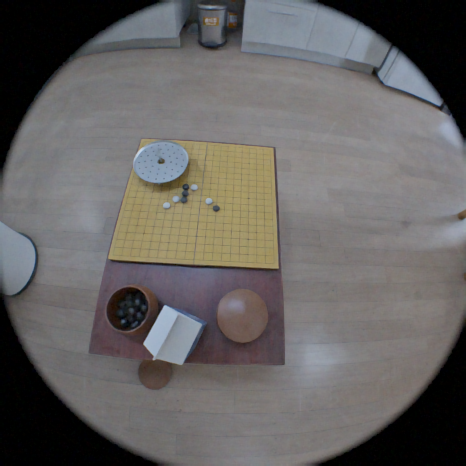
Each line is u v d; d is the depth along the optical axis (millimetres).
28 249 714
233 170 667
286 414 639
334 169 1046
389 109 1317
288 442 603
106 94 1141
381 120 1252
